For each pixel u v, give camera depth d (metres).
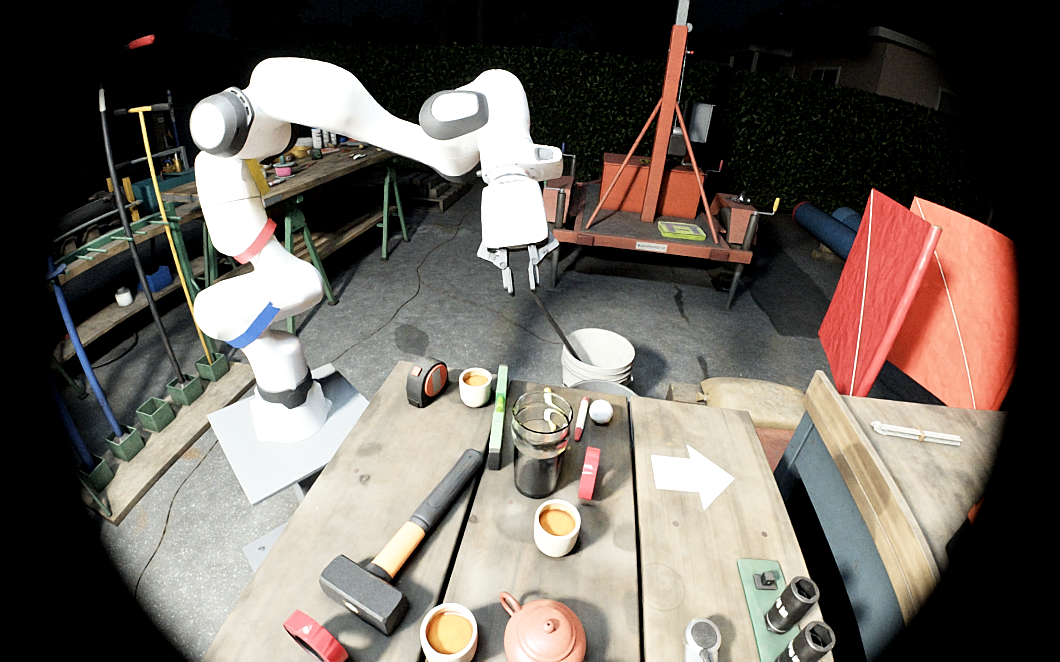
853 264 1.072
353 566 0.483
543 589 0.516
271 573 0.497
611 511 0.624
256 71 0.652
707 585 0.526
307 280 0.851
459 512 0.607
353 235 2.959
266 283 0.795
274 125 0.713
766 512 0.628
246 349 0.810
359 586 0.462
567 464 0.697
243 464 0.866
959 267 0.903
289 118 0.687
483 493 0.638
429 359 0.798
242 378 1.951
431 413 0.780
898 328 0.748
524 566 0.542
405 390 0.831
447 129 0.641
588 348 1.968
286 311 0.831
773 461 1.348
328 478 0.637
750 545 0.578
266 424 0.914
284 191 1.993
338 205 3.825
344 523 0.574
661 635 0.470
